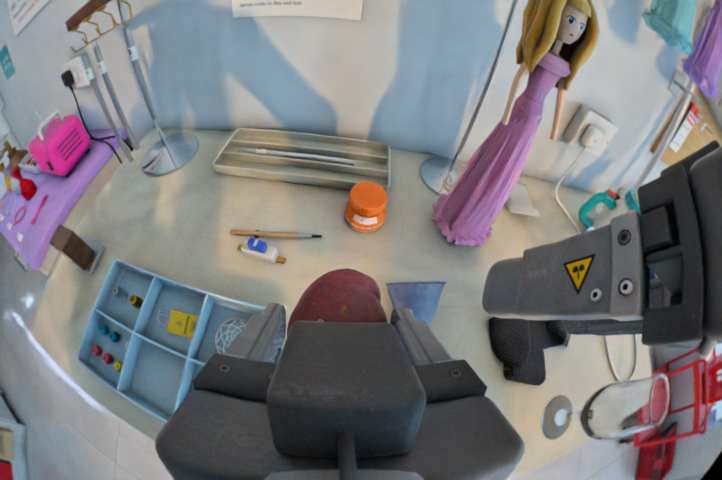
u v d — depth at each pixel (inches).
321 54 14.51
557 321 10.22
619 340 9.37
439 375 2.76
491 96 14.91
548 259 3.01
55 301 8.28
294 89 16.67
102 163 17.48
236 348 3.69
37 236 10.56
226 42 13.92
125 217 13.36
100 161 17.16
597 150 14.18
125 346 8.14
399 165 18.37
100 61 8.60
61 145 13.26
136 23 11.79
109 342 8.14
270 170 16.89
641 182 13.27
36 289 30.31
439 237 14.57
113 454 15.87
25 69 11.18
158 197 14.74
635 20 6.36
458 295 12.25
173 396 7.51
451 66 13.94
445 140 18.43
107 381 6.37
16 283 27.74
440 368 2.92
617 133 13.62
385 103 16.81
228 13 12.29
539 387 8.60
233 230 13.46
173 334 9.44
